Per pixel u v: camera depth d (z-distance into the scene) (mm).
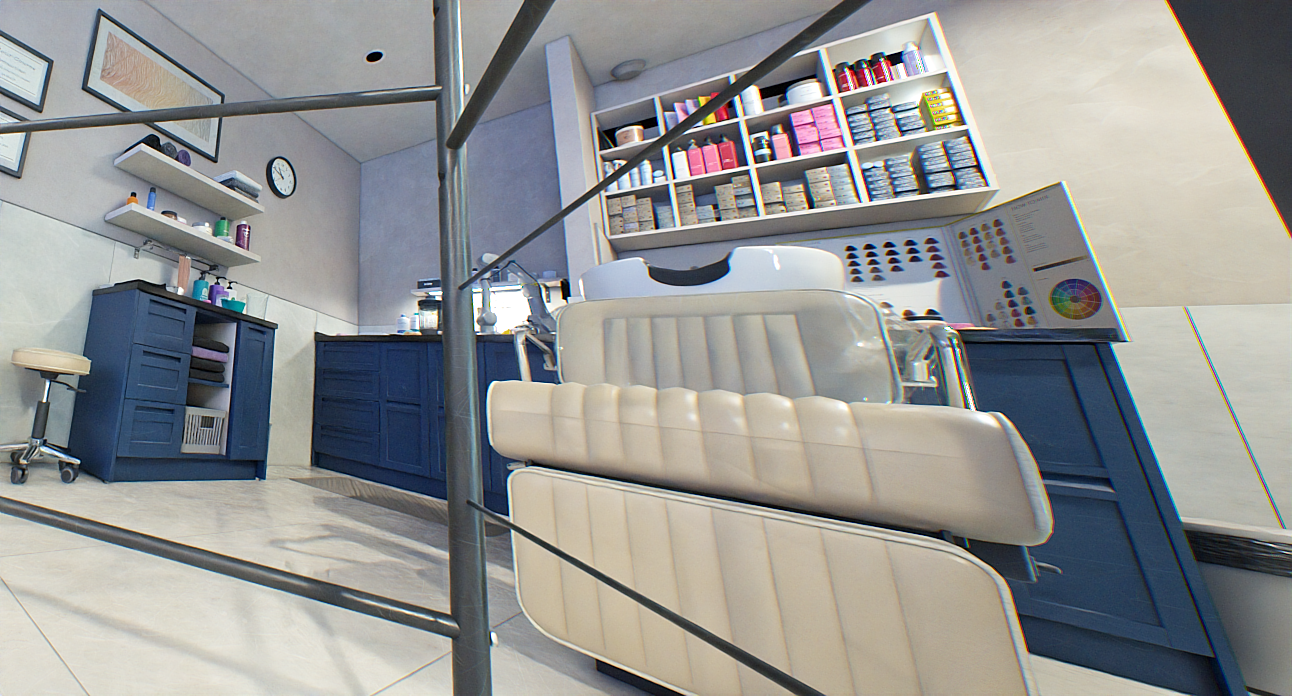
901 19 1957
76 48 2273
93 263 2171
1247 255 1369
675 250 2314
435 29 571
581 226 2190
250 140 3047
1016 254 1533
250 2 2512
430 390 2539
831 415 612
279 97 3260
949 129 1668
